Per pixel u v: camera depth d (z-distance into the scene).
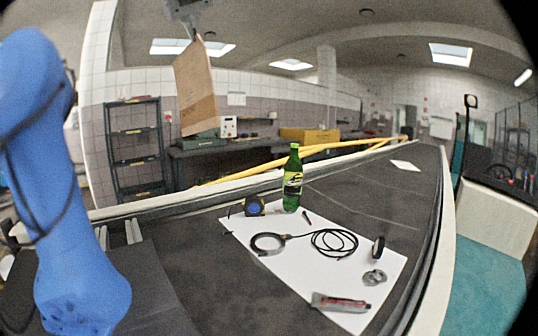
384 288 0.279
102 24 1.295
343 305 0.250
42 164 0.101
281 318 0.257
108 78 1.639
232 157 2.976
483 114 2.230
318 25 3.154
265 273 0.368
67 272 0.128
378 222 0.526
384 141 1.975
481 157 1.093
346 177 0.972
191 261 0.395
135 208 0.522
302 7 2.486
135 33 2.879
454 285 0.356
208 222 0.565
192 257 0.409
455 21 0.965
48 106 0.087
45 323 0.079
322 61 3.854
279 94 3.188
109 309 0.166
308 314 0.260
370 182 0.889
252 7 2.600
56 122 0.109
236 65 6.897
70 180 0.151
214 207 0.745
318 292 0.306
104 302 0.163
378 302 0.251
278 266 0.386
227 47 5.166
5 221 0.205
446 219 0.384
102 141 1.812
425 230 0.434
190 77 0.380
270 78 2.993
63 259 0.127
